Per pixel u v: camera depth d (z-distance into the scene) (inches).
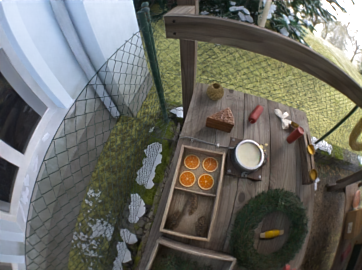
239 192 17.98
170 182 19.19
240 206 17.05
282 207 14.75
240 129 22.52
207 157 20.26
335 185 36.35
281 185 17.73
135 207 38.47
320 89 71.09
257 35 11.20
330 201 38.21
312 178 15.75
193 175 19.19
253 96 25.83
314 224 35.41
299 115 23.48
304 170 17.53
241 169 18.10
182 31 13.51
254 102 25.11
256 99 25.46
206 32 12.92
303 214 13.20
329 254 23.63
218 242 14.97
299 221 12.97
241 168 17.92
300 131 17.77
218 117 20.67
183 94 31.55
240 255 12.34
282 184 17.78
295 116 23.39
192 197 16.97
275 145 20.85
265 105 24.74
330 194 39.86
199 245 14.96
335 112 62.56
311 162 17.09
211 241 15.12
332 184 38.76
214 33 12.76
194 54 21.86
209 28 12.39
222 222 16.25
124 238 30.91
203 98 25.80
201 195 18.00
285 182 17.86
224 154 19.07
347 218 22.30
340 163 41.57
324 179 44.10
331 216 34.35
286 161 19.40
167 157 45.96
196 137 22.20
